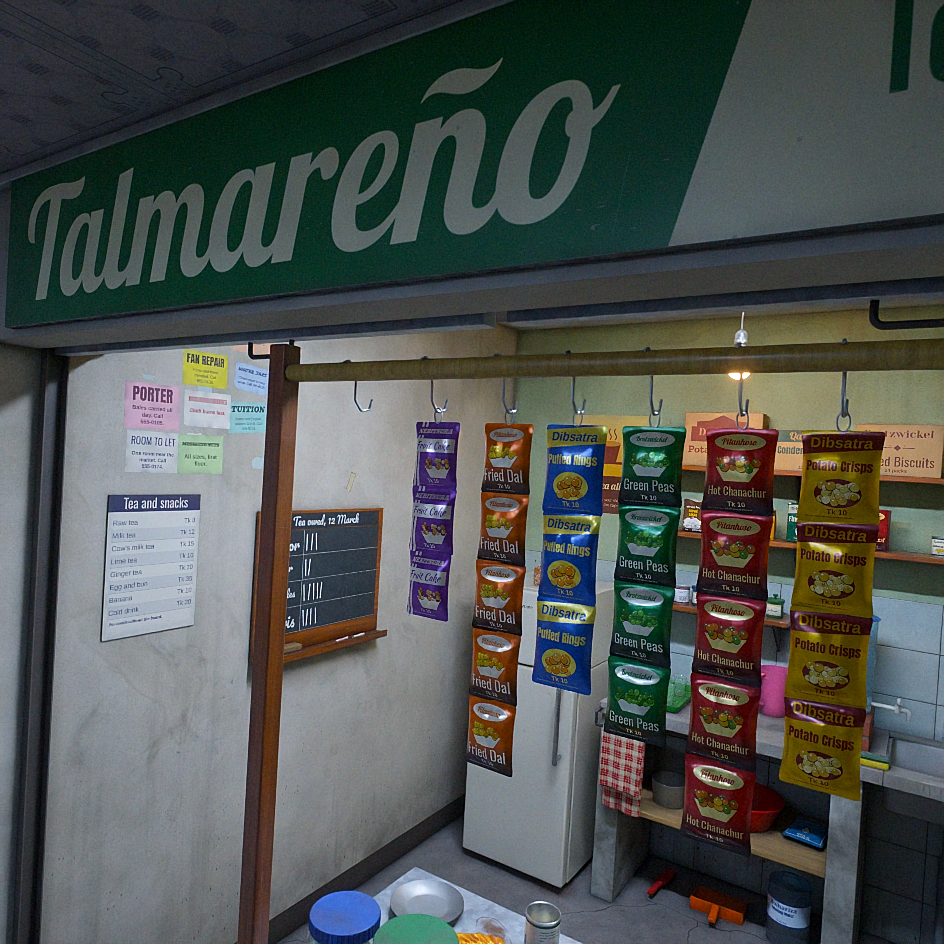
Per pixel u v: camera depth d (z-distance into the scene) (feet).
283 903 8.735
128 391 6.666
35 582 5.978
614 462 11.685
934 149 2.093
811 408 10.073
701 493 10.900
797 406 10.175
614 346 11.730
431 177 3.120
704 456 10.191
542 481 12.418
